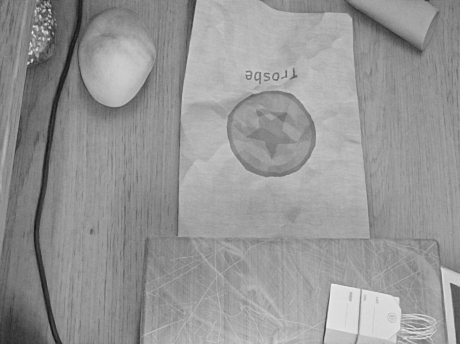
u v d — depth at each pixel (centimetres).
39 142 91.2
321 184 88.6
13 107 44.2
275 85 94.7
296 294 71.1
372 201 88.6
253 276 71.8
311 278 71.8
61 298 83.3
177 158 90.6
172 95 94.1
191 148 90.4
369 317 67.6
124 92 89.5
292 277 71.8
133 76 89.2
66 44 97.1
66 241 86.0
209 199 88.0
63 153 90.7
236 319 70.1
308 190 88.2
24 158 90.3
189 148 90.4
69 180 89.2
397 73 95.9
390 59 96.8
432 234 87.0
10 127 43.7
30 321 82.1
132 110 93.2
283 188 88.2
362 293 68.5
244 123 91.4
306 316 70.2
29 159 90.3
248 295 71.0
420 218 87.8
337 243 73.2
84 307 82.9
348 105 93.6
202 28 93.2
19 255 85.3
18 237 86.2
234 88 94.3
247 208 87.9
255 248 72.9
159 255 72.5
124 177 89.5
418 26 94.4
